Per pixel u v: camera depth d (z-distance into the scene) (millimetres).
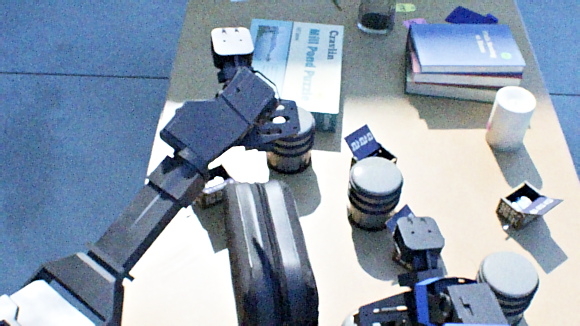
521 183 1241
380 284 1081
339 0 1617
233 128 723
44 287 680
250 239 962
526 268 994
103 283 665
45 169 2211
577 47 2790
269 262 937
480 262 1118
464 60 1343
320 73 1350
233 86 736
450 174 1249
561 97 2568
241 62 840
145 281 1066
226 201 1028
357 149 1216
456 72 1348
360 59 1467
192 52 1459
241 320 974
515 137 1268
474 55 1356
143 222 694
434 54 1352
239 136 723
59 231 2045
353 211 1141
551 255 1133
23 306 657
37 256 1979
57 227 2055
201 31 1511
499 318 649
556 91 2591
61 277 675
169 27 2759
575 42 2814
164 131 713
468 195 1216
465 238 1150
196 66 1428
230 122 724
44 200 2123
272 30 1440
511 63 1344
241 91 733
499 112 1247
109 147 2291
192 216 1158
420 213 1184
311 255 1114
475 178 1245
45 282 686
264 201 1016
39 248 1999
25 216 2077
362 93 1392
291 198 1044
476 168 1262
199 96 1365
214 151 715
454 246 1138
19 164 2221
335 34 1440
